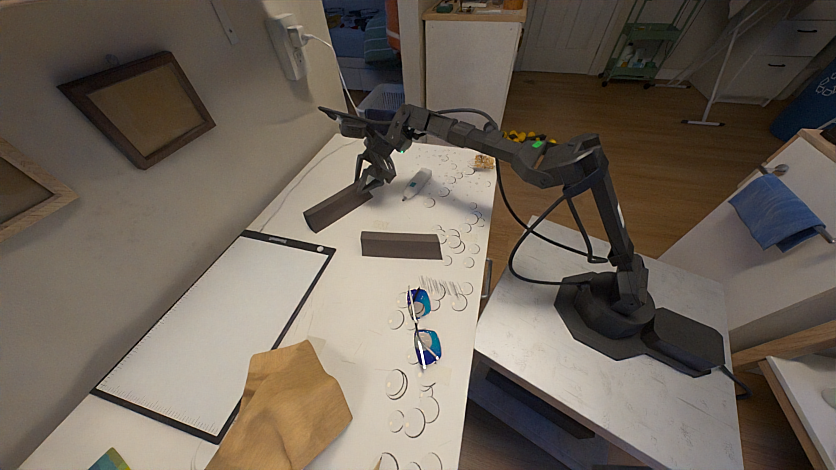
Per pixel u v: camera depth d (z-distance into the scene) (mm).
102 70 357
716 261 956
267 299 473
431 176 710
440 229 582
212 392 378
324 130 848
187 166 478
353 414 362
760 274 808
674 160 1958
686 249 1097
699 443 458
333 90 856
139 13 382
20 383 339
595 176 395
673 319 547
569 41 2954
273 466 324
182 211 484
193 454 339
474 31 1533
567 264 706
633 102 2609
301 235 583
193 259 519
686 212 1606
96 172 369
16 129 302
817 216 701
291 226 602
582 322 593
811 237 705
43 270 339
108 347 417
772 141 2081
